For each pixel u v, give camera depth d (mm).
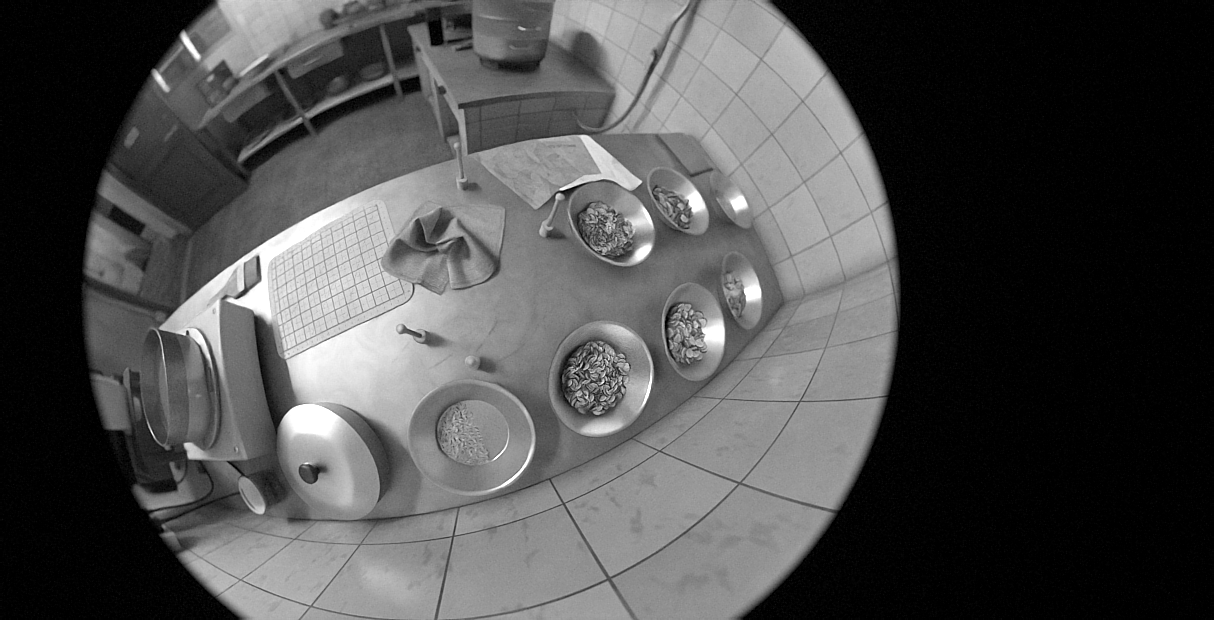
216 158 991
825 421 72
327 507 245
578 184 391
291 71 898
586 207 429
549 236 419
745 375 283
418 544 218
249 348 323
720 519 94
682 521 121
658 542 114
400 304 385
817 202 220
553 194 433
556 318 386
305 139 1576
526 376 364
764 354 289
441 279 397
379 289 391
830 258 220
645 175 469
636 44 495
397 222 424
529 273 403
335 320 377
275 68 792
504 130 863
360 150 1498
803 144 194
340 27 882
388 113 1609
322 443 270
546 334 380
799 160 228
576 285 400
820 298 244
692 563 71
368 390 353
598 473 284
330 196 1395
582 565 128
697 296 368
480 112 743
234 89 778
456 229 376
